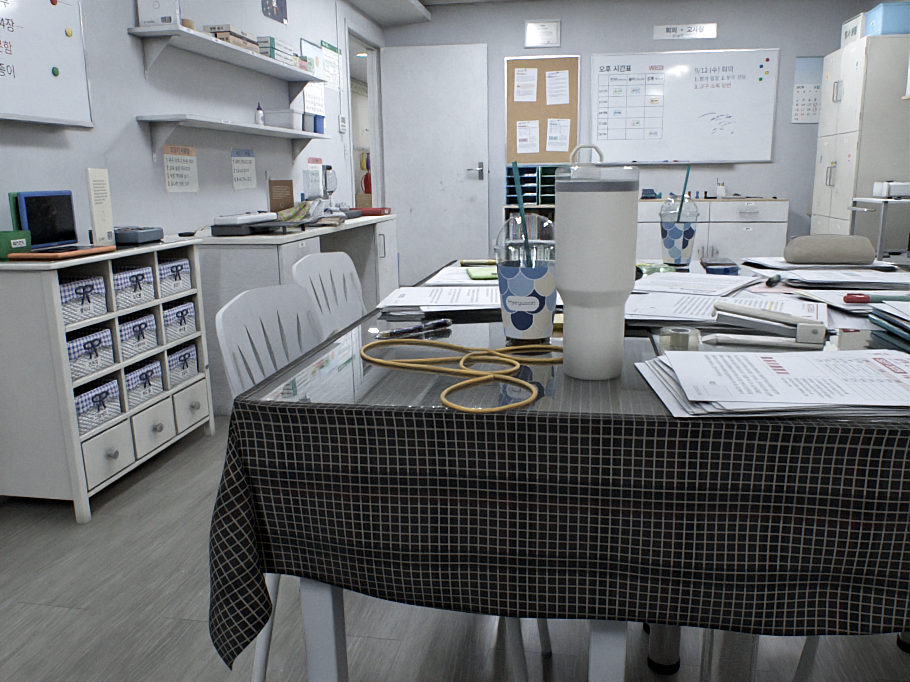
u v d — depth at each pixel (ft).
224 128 11.322
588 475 2.436
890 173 15.355
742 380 2.594
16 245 6.788
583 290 2.695
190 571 6.057
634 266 2.746
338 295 6.108
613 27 19.855
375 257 13.800
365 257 13.827
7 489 7.000
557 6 19.970
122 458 7.456
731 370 2.727
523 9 20.130
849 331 3.657
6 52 7.274
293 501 2.644
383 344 3.528
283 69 12.711
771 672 4.704
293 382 2.871
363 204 35.786
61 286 6.611
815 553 2.363
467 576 2.580
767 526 2.380
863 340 3.456
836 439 2.261
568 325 2.810
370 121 21.070
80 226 8.516
